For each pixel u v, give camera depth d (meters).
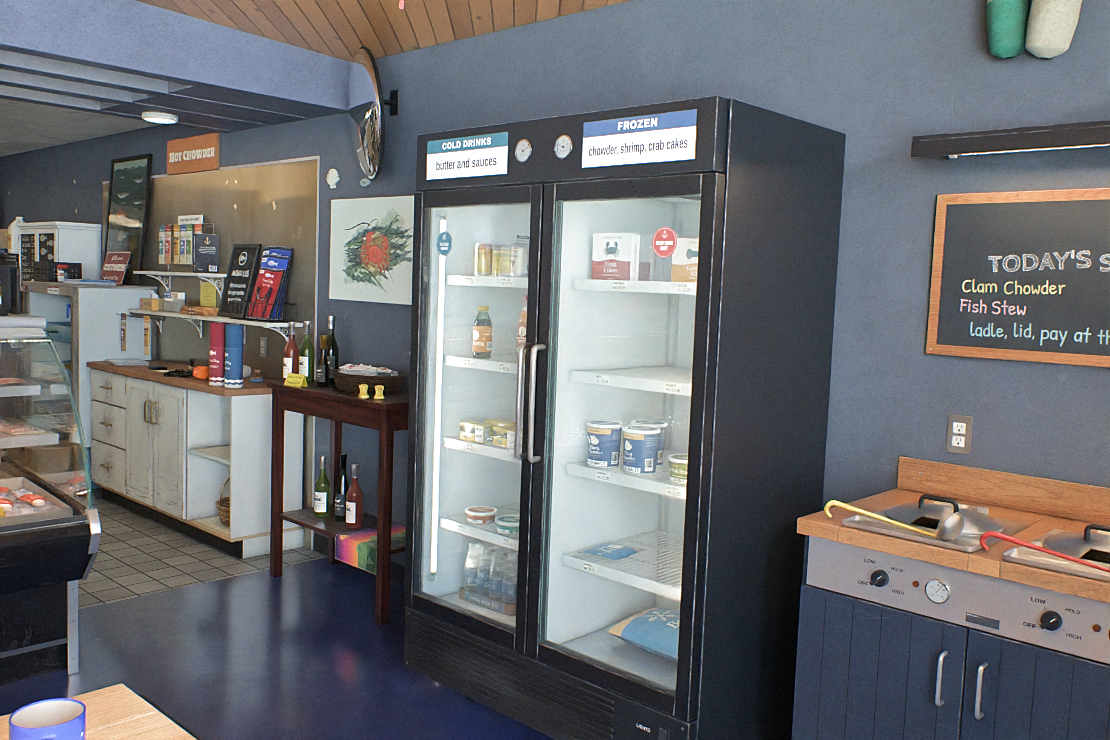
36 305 6.679
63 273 6.381
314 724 3.167
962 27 2.740
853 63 2.970
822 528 2.425
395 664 3.689
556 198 2.871
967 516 2.415
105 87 4.669
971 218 2.722
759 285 2.673
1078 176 2.548
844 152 2.969
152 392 5.471
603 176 2.740
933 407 2.838
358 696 3.393
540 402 2.949
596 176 2.758
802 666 2.501
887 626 2.337
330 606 4.315
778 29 3.145
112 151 6.819
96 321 6.127
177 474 5.283
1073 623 2.051
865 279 2.969
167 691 3.375
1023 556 2.167
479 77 4.146
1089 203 2.513
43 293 6.705
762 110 2.605
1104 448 2.529
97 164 7.011
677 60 3.426
